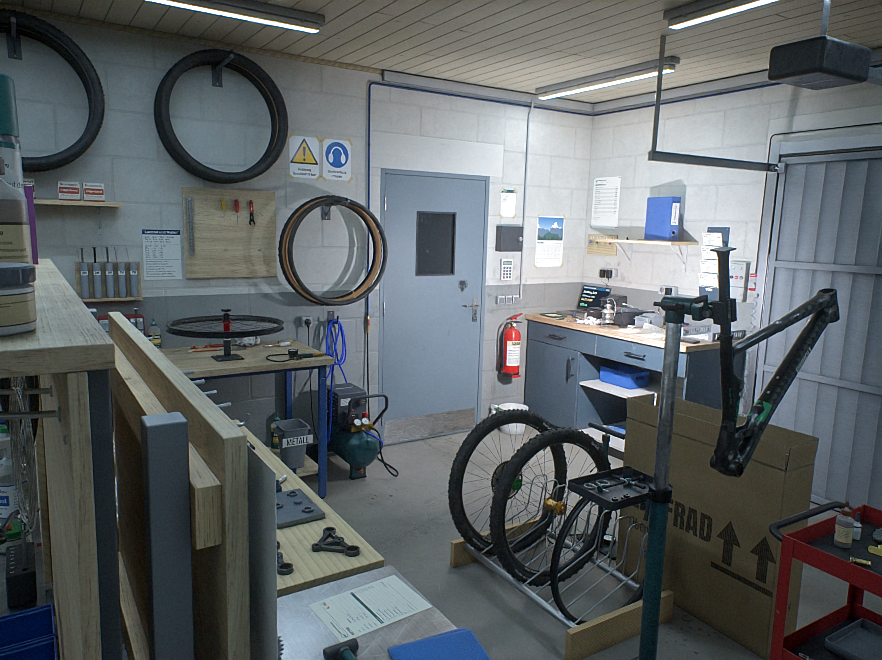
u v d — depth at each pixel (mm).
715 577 2818
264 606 543
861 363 3904
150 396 760
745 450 2164
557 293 5679
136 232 3857
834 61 2300
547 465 4687
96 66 3634
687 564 2935
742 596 2717
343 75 4376
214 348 4073
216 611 558
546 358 5354
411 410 5064
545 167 5399
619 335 4641
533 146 5301
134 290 3839
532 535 3387
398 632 1283
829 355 4054
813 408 4157
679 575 2976
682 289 4938
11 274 457
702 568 2870
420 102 4706
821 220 4043
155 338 3898
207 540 518
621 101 5266
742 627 2728
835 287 4000
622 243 5396
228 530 515
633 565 3200
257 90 4099
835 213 3975
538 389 5463
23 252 550
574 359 5081
